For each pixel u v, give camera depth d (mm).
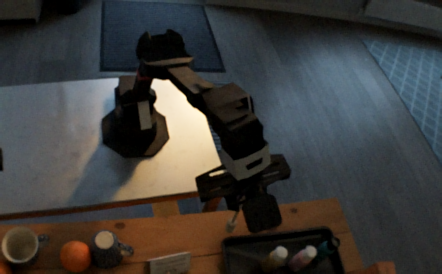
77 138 1020
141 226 912
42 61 2235
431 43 3838
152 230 912
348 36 3341
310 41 3095
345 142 2390
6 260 763
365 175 2243
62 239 836
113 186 953
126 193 949
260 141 508
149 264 853
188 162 1058
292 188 2050
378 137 2507
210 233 944
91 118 1077
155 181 993
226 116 484
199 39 2726
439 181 2377
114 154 1017
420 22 3657
